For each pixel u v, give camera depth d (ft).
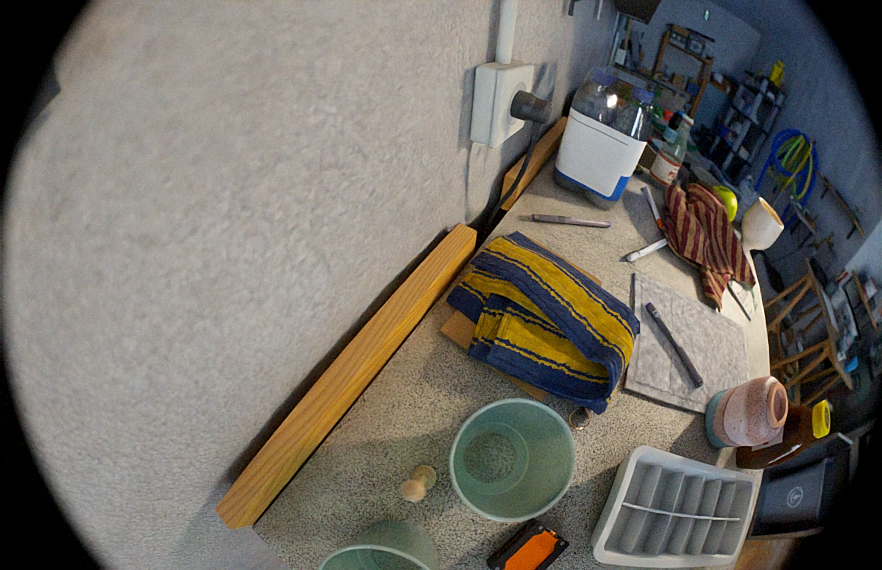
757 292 1.071
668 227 1.241
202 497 0.412
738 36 4.599
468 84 0.711
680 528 0.421
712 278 1.051
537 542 0.493
